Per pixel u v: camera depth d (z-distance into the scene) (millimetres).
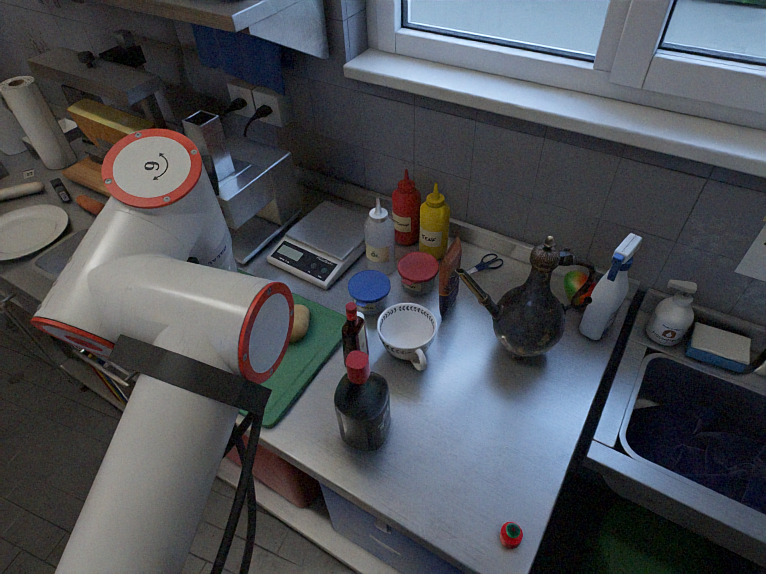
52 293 382
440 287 1048
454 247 1009
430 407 971
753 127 899
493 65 1077
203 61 1324
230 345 349
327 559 1621
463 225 1262
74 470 1861
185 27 1376
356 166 1371
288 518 1519
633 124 927
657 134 900
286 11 1002
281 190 1270
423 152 1219
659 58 889
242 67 1256
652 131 908
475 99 1034
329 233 1268
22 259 1313
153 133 433
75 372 1918
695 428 1097
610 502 1709
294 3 1005
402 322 1071
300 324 1043
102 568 308
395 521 830
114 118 1361
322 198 1446
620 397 992
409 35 1136
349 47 1158
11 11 1789
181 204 418
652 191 983
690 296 1006
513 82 1062
